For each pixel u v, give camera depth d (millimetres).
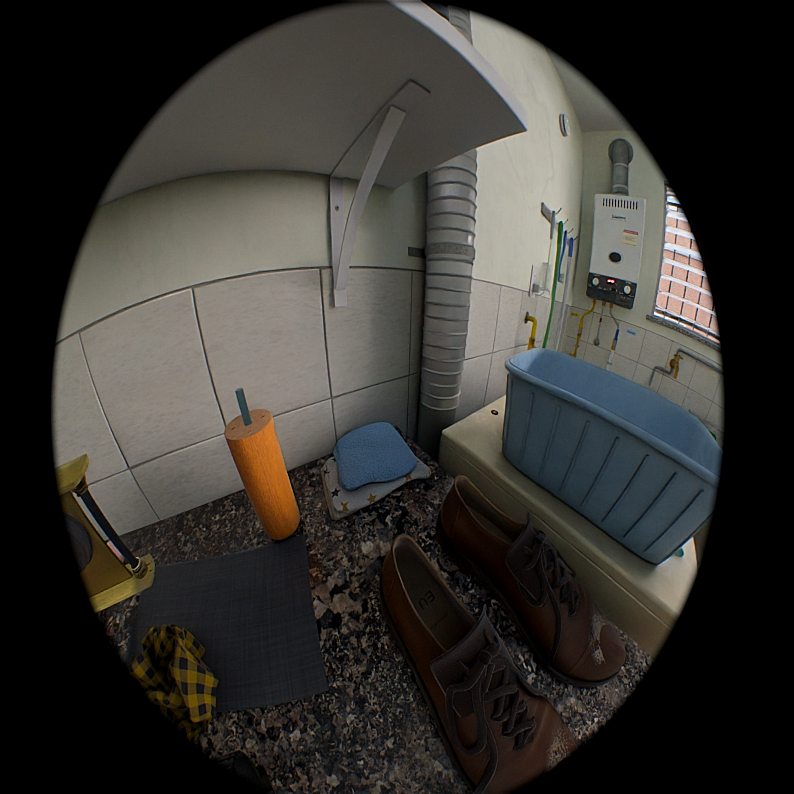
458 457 405
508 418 321
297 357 335
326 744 97
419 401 512
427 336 423
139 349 182
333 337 360
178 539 235
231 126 108
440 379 433
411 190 335
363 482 318
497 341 690
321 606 206
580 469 223
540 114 432
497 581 198
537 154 497
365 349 406
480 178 408
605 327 1045
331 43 60
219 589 196
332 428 423
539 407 259
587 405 193
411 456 363
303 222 264
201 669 98
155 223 145
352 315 366
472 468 377
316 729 107
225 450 307
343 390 409
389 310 406
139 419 203
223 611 176
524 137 434
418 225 372
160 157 92
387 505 332
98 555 63
